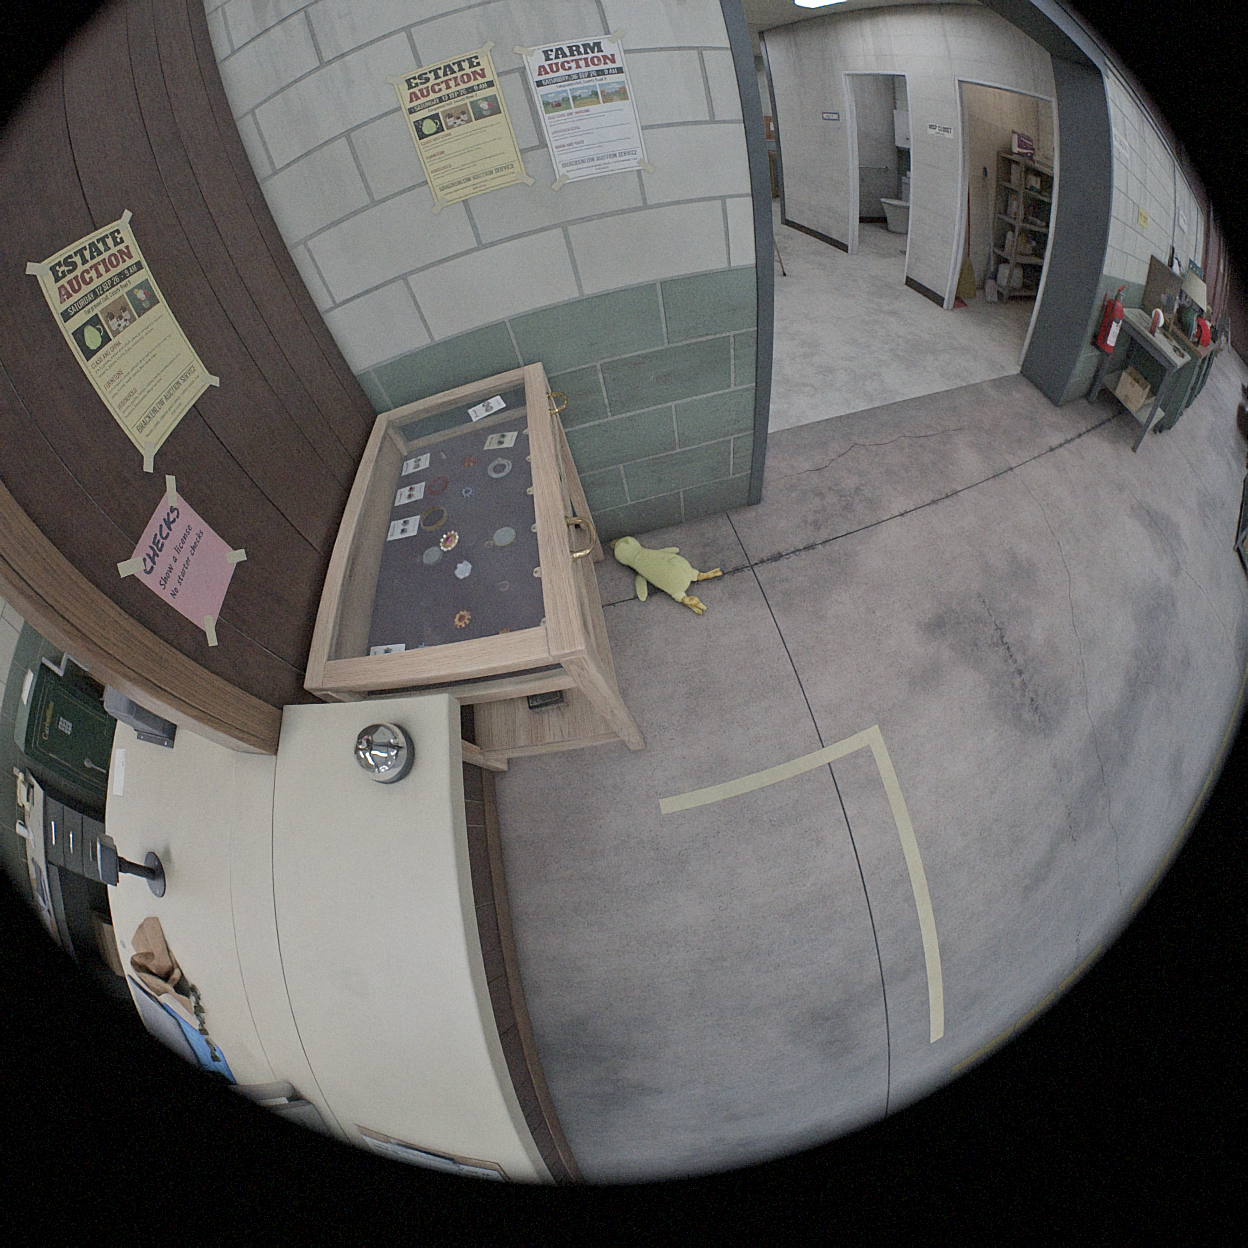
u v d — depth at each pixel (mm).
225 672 441
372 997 203
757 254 977
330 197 716
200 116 364
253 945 223
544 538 696
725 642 1368
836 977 488
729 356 1212
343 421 971
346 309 929
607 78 628
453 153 714
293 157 613
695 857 913
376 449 1007
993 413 1717
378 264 869
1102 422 1384
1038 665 883
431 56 529
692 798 1043
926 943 439
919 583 1289
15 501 146
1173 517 743
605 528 1694
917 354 2198
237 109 460
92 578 258
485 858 924
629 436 1384
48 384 199
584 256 951
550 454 835
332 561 768
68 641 198
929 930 471
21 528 152
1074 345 1294
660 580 1497
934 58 1101
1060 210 947
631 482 1535
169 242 394
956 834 668
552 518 722
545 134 716
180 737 484
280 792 418
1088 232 813
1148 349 801
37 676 719
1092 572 956
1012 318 2332
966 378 1954
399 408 1123
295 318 803
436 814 393
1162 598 614
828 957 554
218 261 532
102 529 287
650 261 979
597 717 1091
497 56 560
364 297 919
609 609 1558
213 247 512
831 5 1382
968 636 1086
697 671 1323
